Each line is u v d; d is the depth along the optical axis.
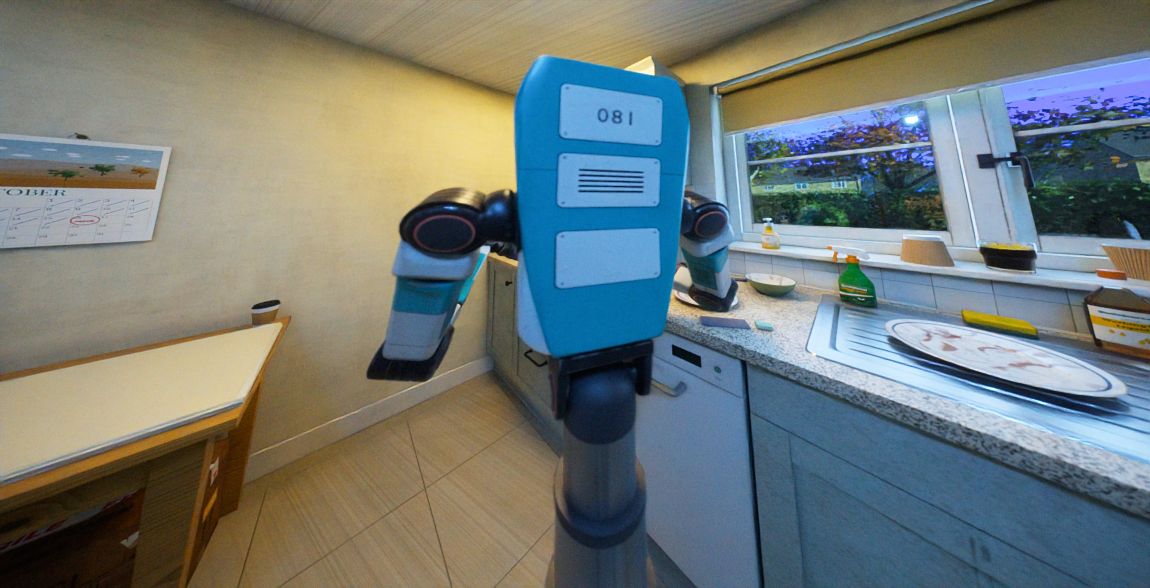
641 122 0.338
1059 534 0.313
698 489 0.612
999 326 0.608
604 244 0.318
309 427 1.025
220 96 0.956
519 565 0.697
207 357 0.702
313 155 1.109
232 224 0.946
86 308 0.754
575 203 0.310
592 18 1.086
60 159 0.744
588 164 0.315
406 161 1.342
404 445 1.048
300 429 1.008
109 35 0.820
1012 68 0.719
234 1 0.984
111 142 0.798
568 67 0.305
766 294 0.867
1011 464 0.329
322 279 1.090
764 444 0.529
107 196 0.785
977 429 0.349
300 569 0.692
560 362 0.296
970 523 0.356
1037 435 0.339
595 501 0.289
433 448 1.034
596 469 0.293
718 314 0.716
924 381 0.440
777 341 0.574
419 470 0.949
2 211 0.686
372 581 0.669
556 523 0.307
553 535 0.760
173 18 0.904
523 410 1.223
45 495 0.395
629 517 0.290
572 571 0.279
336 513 0.818
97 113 0.794
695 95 1.336
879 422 0.422
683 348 0.663
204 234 0.903
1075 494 0.309
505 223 0.309
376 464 0.972
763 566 0.513
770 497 0.515
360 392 1.136
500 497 0.859
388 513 0.818
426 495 0.868
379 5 1.008
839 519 0.450
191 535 0.504
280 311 1.003
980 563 0.348
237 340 0.791
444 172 1.464
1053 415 0.369
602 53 1.338
